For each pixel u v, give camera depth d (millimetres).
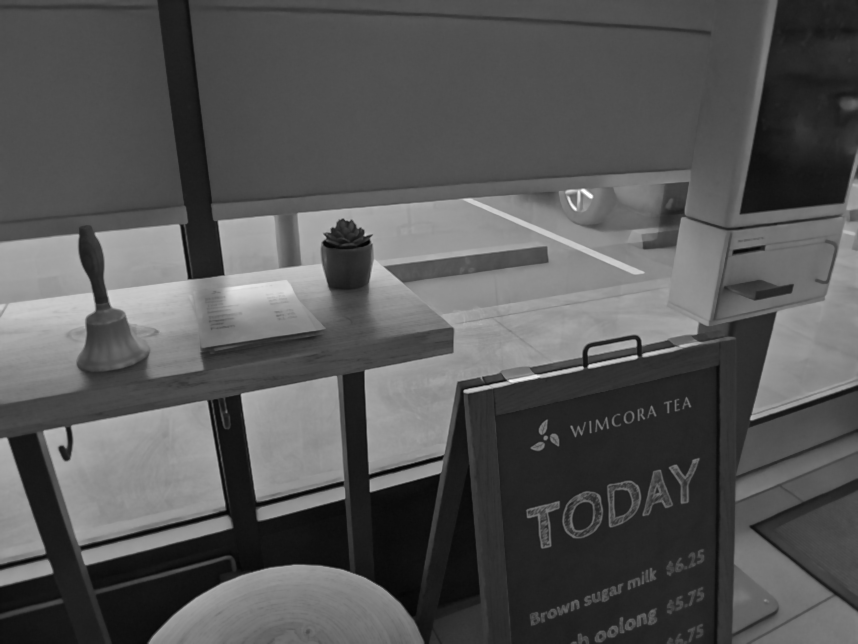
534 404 934
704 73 1291
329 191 1048
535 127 1169
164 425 2395
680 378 1047
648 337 3229
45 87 821
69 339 749
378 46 992
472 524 1184
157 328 783
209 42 888
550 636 1008
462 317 3461
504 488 939
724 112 1089
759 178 1112
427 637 1422
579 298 3762
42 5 787
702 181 1162
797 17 1010
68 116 846
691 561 1112
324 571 767
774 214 1168
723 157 1108
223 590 734
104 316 672
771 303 1263
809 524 1878
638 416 1022
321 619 700
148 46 857
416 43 1016
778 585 1659
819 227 1241
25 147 837
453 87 1071
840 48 1081
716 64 1087
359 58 987
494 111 1121
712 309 1192
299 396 2623
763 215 1155
